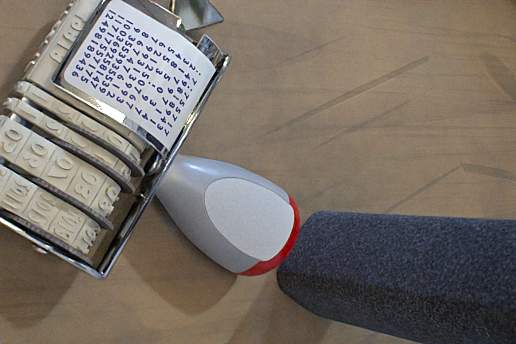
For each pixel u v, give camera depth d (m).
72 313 0.181
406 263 0.162
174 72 0.171
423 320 0.152
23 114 0.163
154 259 0.191
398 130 0.227
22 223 0.157
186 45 0.172
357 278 0.173
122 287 0.187
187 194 0.176
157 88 0.169
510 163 0.247
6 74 0.178
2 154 0.160
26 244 0.177
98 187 0.164
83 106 0.166
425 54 0.234
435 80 0.235
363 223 0.187
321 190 0.214
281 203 0.183
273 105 0.209
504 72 0.249
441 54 0.237
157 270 0.191
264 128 0.207
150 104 0.168
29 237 0.157
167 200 0.178
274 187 0.185
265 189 0.182
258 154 0.206
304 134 0.212
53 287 0.179
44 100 0.164
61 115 0.164
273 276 0.205
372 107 0.223
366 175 0.221
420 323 0.154
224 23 0.204
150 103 0.168
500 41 0.249
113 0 0.170
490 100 0.245
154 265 0.191
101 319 0.184
